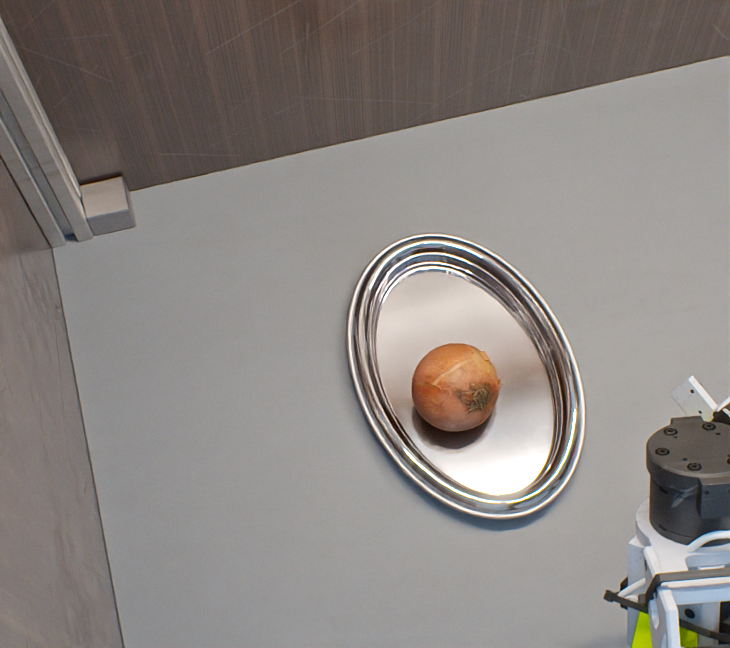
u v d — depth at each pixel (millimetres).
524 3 1188
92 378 1256
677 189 1306
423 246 1263
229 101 1218
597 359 1250
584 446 1222
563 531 1197
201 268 1291
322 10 1127
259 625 1175
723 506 783
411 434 1229
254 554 1197
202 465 1225
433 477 1186
